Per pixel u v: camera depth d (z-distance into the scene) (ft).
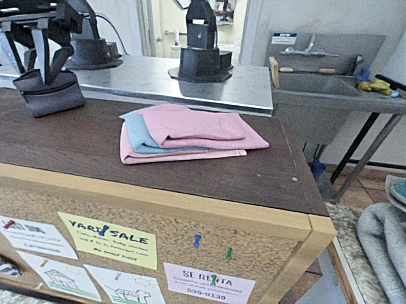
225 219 0.637
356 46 4.201
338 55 4.348
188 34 1.969
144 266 1.027
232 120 1.114
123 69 2.245
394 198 1.056
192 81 1.877
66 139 0.951
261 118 1.217
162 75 2.082
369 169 5.987
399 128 5.151
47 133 0.990
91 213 0.828
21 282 1.836
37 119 1.109
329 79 4.412
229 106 1.509
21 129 1.013
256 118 1.215
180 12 10.233
